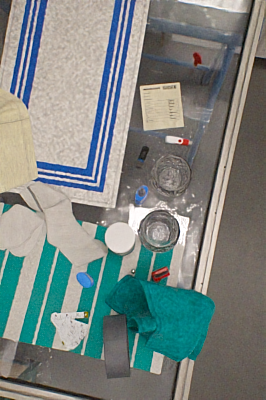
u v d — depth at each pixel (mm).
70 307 970
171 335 891
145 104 1045
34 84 1049
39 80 1050
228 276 1751
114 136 1029
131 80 1050
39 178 1015
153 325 854
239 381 1692
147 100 1046
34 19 1073
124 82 1049
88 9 1076
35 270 983
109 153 1023
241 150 1829
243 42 1063
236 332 1718
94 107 1040
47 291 976
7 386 939
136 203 1004
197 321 910
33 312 968
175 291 914
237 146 1831
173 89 1050
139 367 952
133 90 1046
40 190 1001
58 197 993
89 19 1073
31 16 1074
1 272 983
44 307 971
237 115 1027
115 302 964
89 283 870
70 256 984
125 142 1027
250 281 1747
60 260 986
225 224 1782
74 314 958
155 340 908
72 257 982
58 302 972
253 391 1687
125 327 857
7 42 1064
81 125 1034
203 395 1685
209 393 1686
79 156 1022
